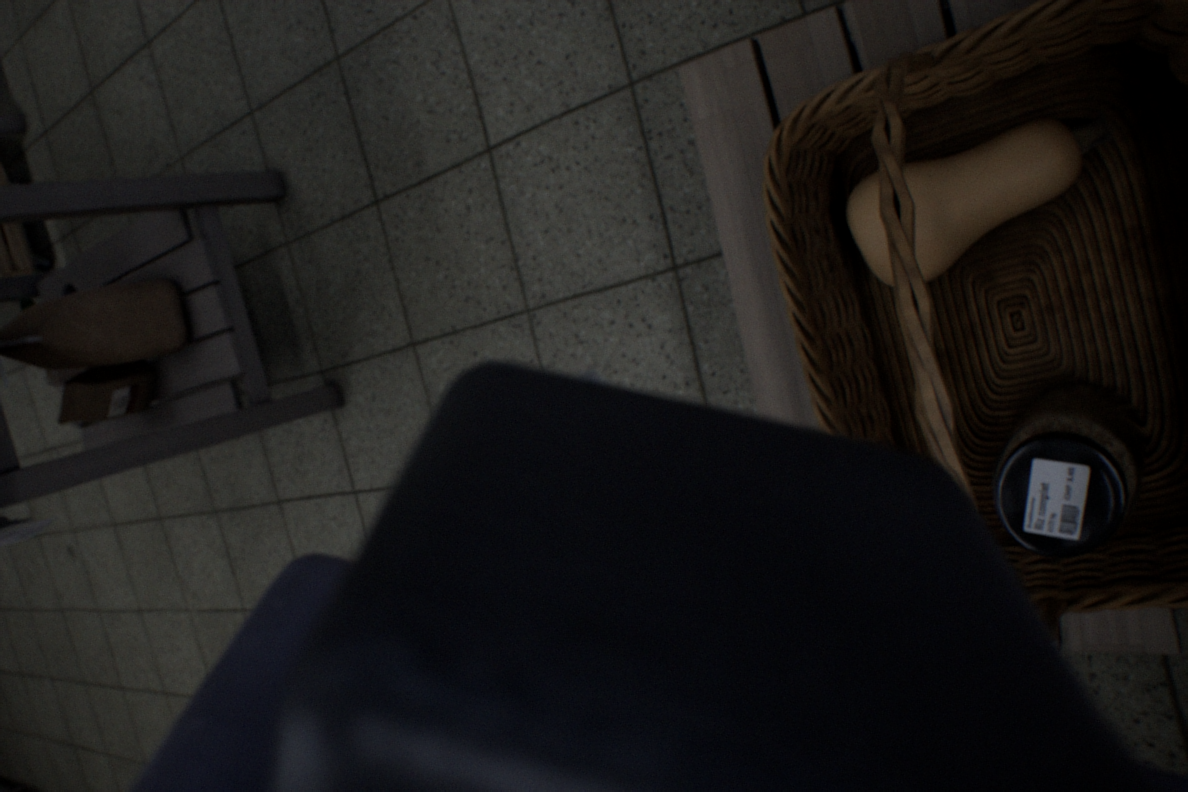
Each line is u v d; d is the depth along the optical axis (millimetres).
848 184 736
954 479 50
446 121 1710
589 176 1544
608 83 1475
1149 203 596
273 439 2323
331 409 2082
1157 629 660
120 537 3013
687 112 1401
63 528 3285
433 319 1858
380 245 1903
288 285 2129
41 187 1642
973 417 716
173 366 2083
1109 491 524
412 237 1839
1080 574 637
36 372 3106
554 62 1530
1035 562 686
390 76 1770
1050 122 593
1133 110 591
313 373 2152
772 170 695
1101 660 1181
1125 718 1179
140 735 3307
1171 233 593
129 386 2094
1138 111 589
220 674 60
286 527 2385
